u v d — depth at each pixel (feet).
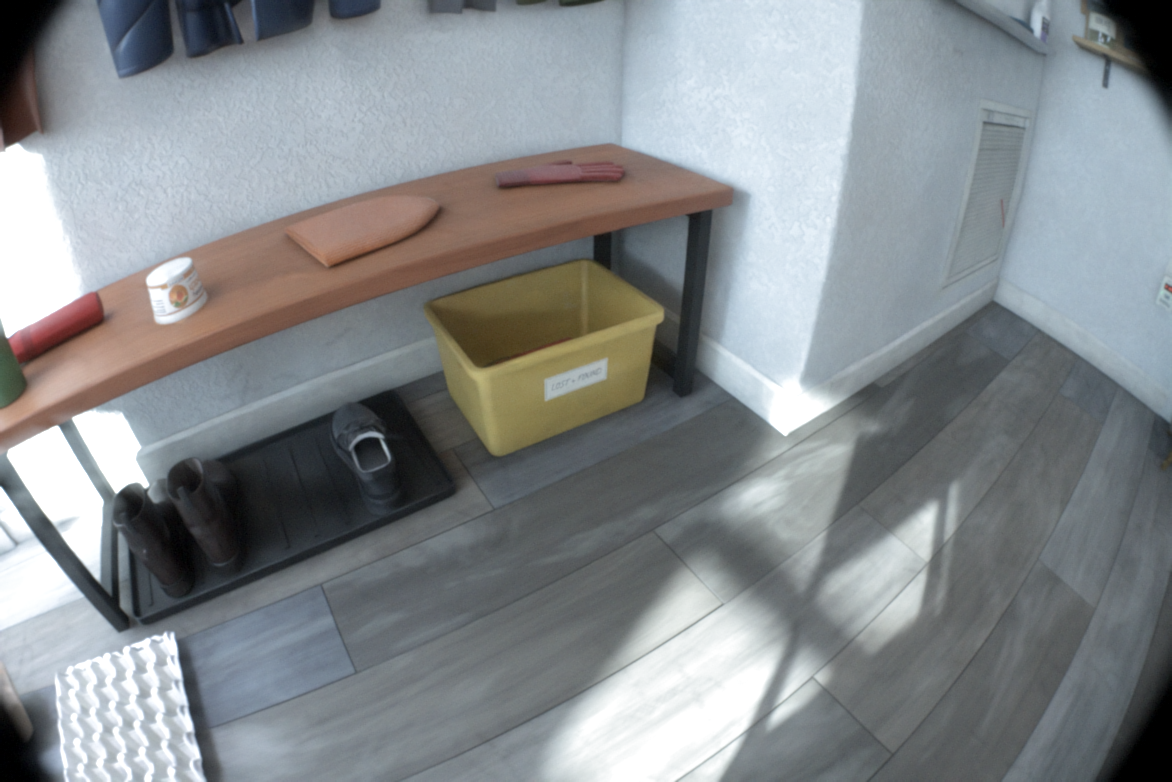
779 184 3.046
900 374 4.253
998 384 4.156
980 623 2.454
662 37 3.286
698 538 3.070
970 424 3.756
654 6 3.206
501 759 2.105
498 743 2.166
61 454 2.736
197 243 2.791
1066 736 1.777
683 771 2.052
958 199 3.670
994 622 2.441
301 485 3.313
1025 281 4.984
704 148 3.429
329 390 3.820
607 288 4.034
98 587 2.187
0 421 1.505
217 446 3.485
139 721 1.827
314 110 2.800
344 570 2.868
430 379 4.204
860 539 3.001
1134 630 2.126
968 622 2.474
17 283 2.096
